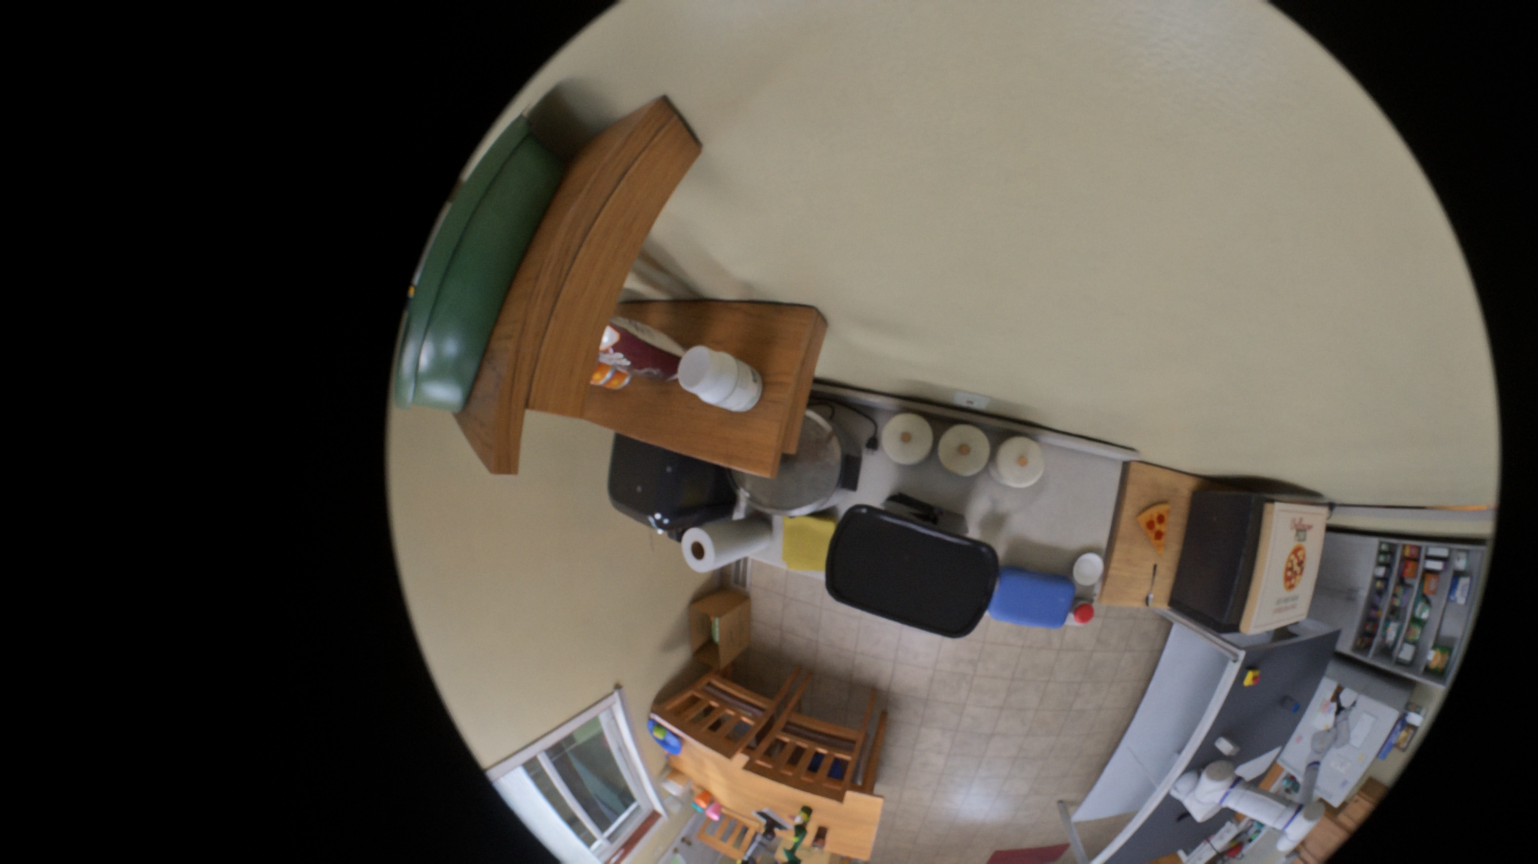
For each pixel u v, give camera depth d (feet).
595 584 2.539
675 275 0.960
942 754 5.540
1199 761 2.890
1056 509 2.884
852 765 3.470
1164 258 0.551
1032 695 5.648
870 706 5.071
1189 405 1.329
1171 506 3.093
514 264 0.165
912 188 0.546
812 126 0.381
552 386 0.273
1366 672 2.228
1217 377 0.971
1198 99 0.182
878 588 1.601
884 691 5.628
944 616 1.597
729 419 1.156
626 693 2.705
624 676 2.764
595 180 0.200
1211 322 0.693
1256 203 0.295
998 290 0.891
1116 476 2.906
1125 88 0.223
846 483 2.388
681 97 0.233
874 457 2.892
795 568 2.776
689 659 4.516
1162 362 1.027
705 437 1.152
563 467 2.080
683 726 2.788
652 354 0.900
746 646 5.458
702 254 0.823
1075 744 5.566
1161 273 0.602
